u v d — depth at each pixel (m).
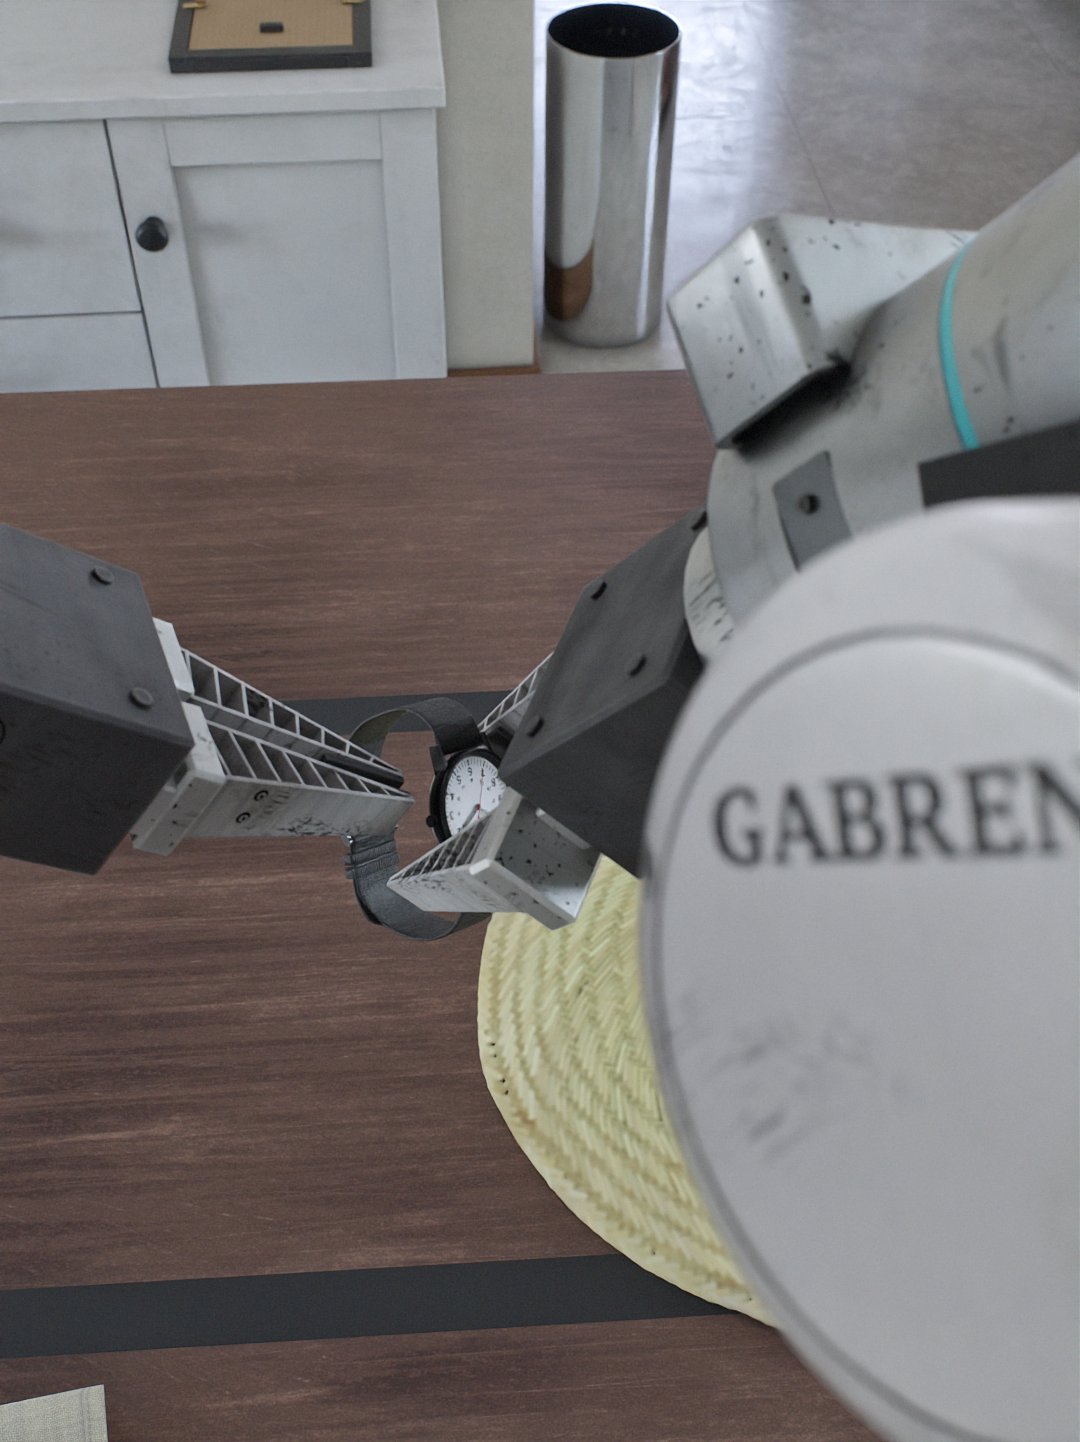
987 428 0.274
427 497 1.122
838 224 0.323
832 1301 0.159
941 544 0.144
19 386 1.759
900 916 0.147
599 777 0.398
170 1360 0.701
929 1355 0.149
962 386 0.278
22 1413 0.668
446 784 0.488
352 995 0.834
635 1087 0.771
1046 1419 0.139
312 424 1.181
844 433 0.303
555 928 0.427
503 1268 0.731
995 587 0.137
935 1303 0.148
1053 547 0.135
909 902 0.146
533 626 1.030
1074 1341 0.135
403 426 1.180
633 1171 0.751
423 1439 0.678
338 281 1.706
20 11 1.656
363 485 1.131
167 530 1.096
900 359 0.294
